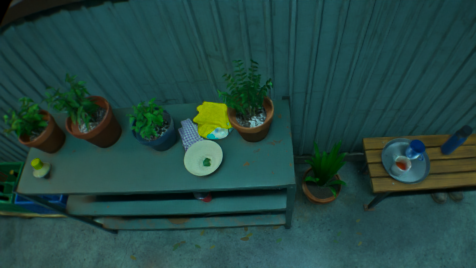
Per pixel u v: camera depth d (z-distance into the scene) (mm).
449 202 1825
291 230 1752
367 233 1738
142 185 1016
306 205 1829
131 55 1015
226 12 882
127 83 1154
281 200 1335
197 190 1017
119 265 1644
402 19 929
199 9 864
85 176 1034
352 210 1811
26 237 1704
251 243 1716
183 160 1065
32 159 1071
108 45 945
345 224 1768
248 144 1097
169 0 824
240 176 1031
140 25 893
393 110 1448
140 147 1094
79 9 807
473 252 1659
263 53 1054
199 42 973
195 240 1725
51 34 875
